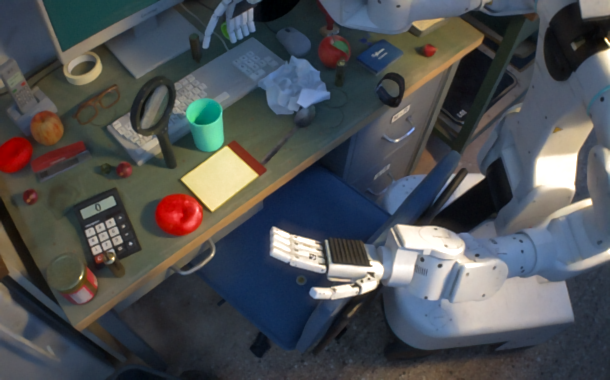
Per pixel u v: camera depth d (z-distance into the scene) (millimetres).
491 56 2051
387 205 1428
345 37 1271
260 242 1251
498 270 747
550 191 890
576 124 791
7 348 927
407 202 886
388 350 1452
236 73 1165
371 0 817
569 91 707
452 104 1869
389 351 1446
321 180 1363
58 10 956
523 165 933
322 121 1117
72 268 812
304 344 1040
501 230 1034
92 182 1007
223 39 1250
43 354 969
